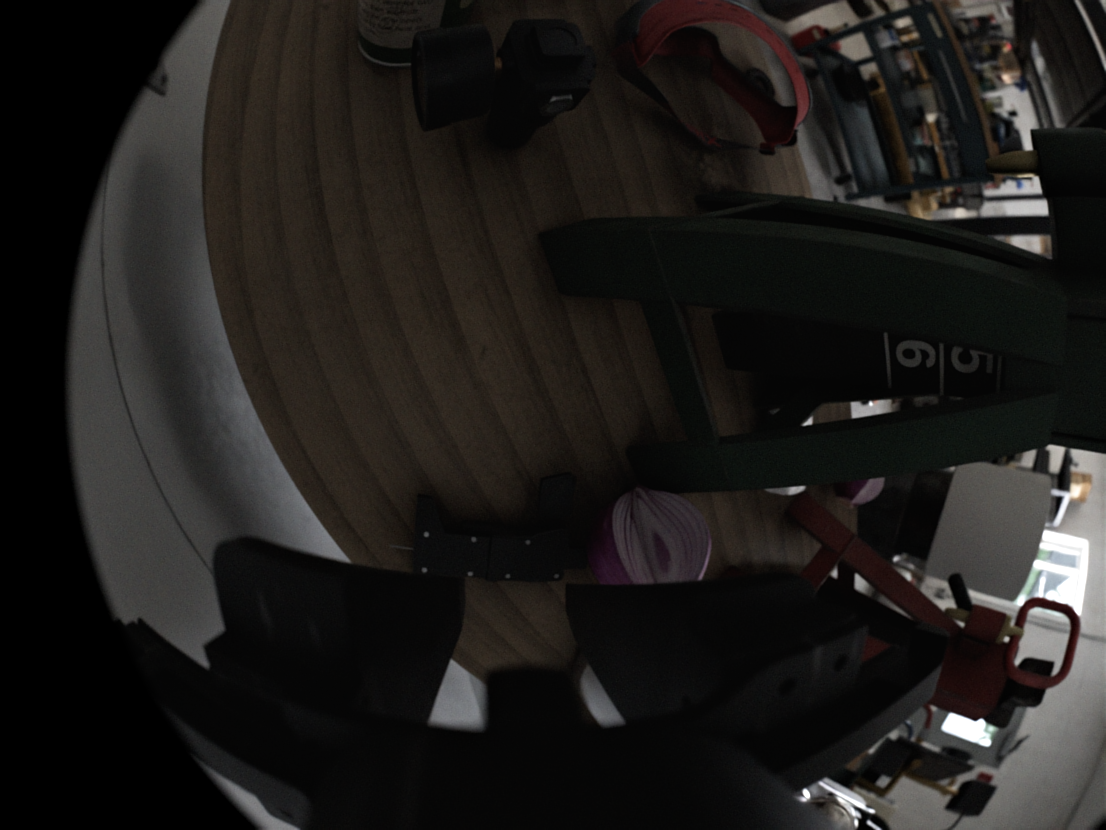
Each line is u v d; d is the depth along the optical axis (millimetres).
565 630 202
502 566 160
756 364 175
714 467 174
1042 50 999
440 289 145
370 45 78
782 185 290
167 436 67
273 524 177
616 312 206
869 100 1484
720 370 263
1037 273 78
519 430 177
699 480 187
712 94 230
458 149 136
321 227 101
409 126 117
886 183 1643
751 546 315
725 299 126
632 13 129
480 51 73
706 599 52
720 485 179
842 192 1639
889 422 109
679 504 201
